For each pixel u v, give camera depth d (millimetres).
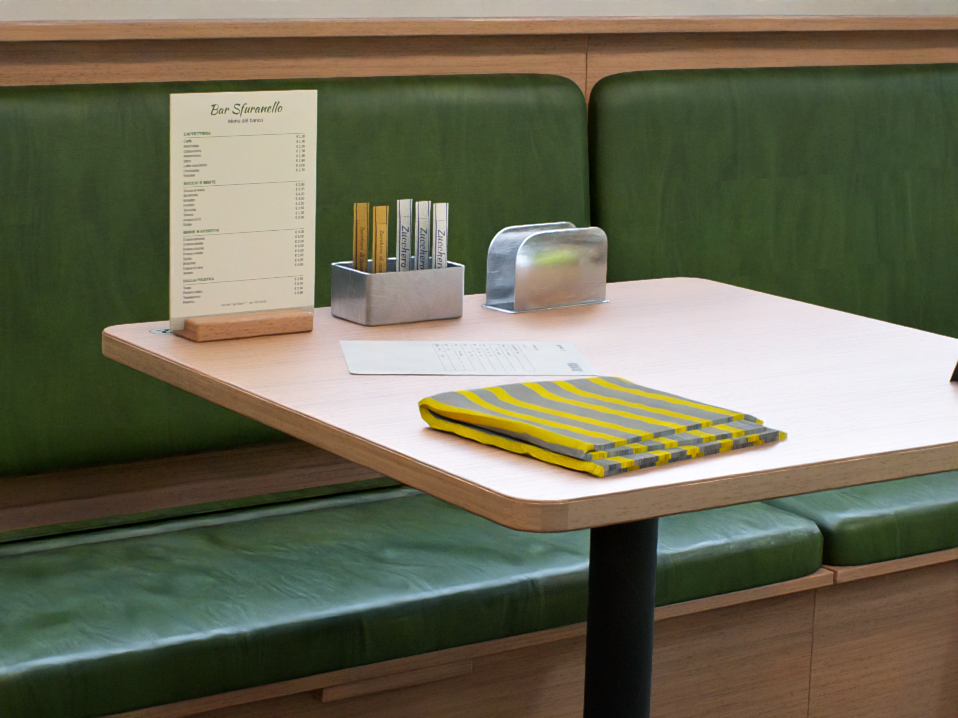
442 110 2760
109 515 2627
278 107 2042
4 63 2454
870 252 3188
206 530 2483
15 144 2443
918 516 2681
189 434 2598
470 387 1860
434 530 2504
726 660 2585
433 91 2756
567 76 2895
